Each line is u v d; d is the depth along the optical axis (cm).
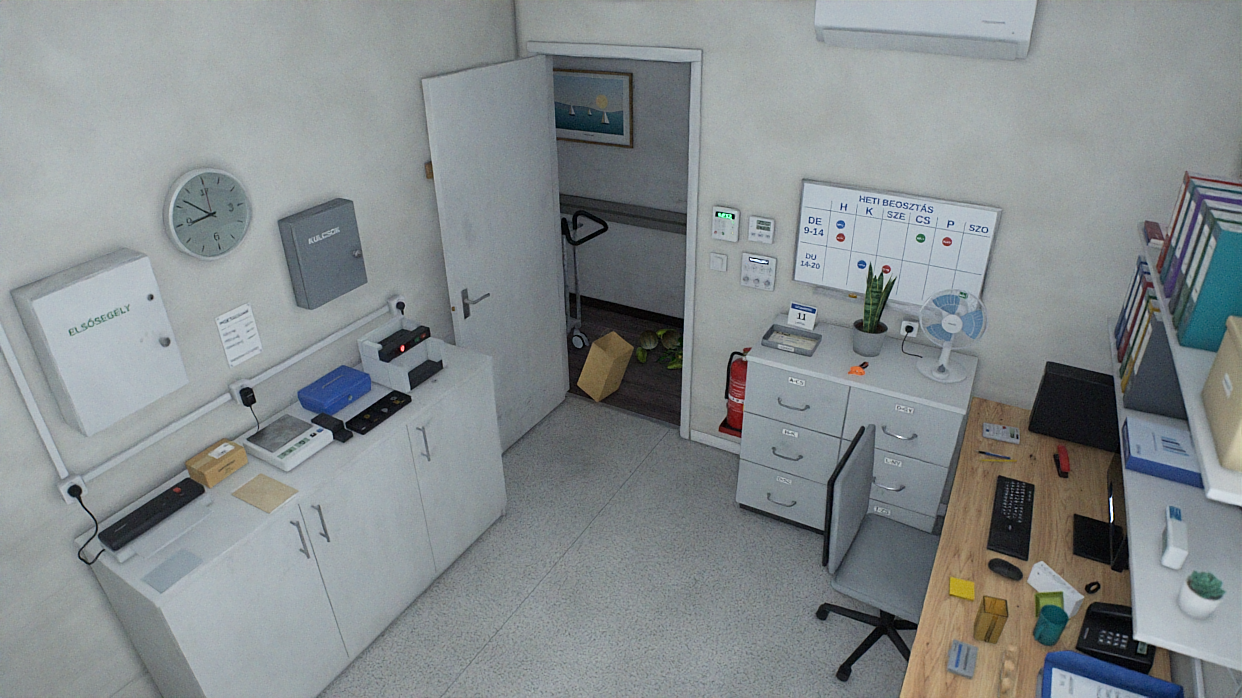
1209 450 133.9
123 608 227.0
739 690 273.7
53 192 194.0
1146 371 208.9
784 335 331.8
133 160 212.6
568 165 526.2
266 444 255.4
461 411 310.5
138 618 221.3
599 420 435.8
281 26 246.3
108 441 224.8
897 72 281.0
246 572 226.5
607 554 339.2
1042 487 262.6
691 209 352.8
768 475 341.4
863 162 303.3
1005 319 300.9
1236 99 226.5
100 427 207.5
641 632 299.3
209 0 220.9
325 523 253.6
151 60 209.8
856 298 325.8
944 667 196.7
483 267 354.9
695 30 314.5
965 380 296.6
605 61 475.6
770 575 325.5
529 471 394.3
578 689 275.6
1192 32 225.2
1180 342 171.0
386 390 297.3
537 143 368.8
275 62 247.9
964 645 201.1
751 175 331.3
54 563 215.5
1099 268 273.3
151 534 216.7
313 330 291.8
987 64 263.4
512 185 359.3
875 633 281.8
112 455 227.0
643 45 329.6
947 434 286.6
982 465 275.3
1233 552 161.1
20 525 203.9
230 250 246.0
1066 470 265.2
